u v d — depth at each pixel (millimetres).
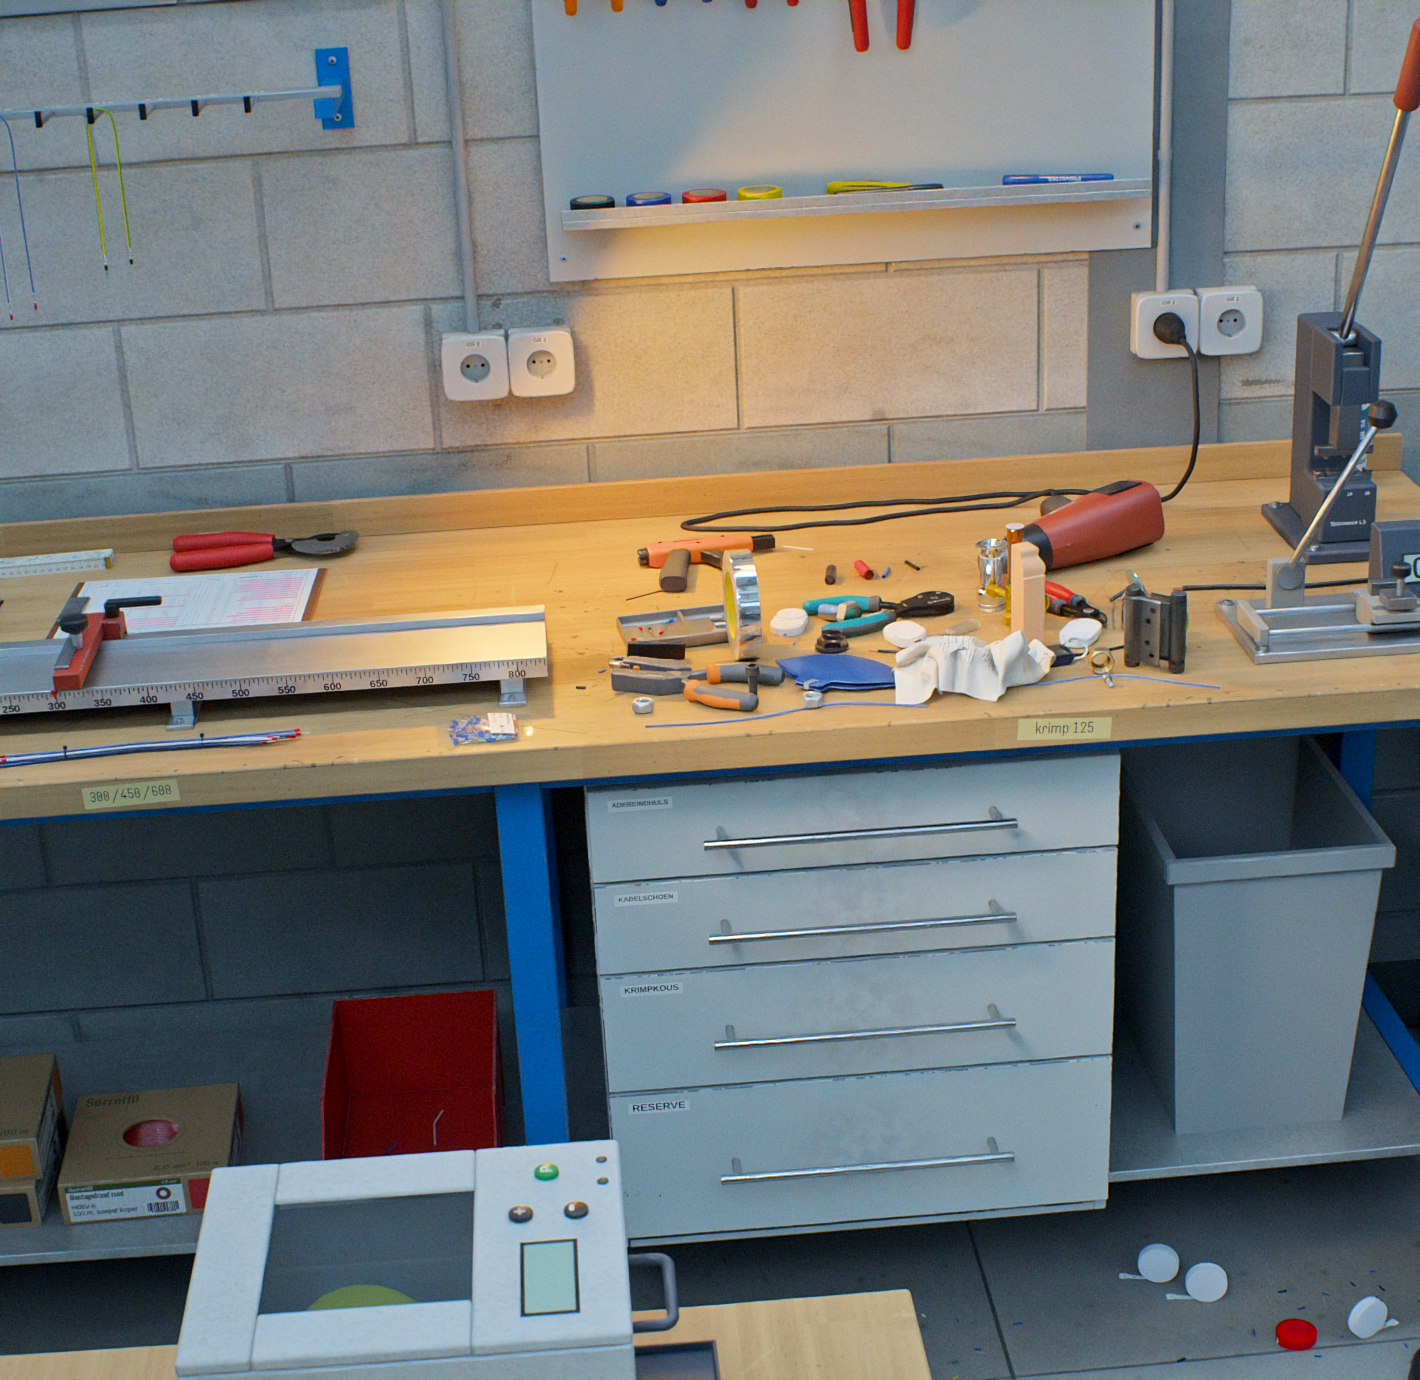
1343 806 3016
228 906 3415
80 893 3390
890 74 3010
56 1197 3016
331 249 3063
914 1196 2848
